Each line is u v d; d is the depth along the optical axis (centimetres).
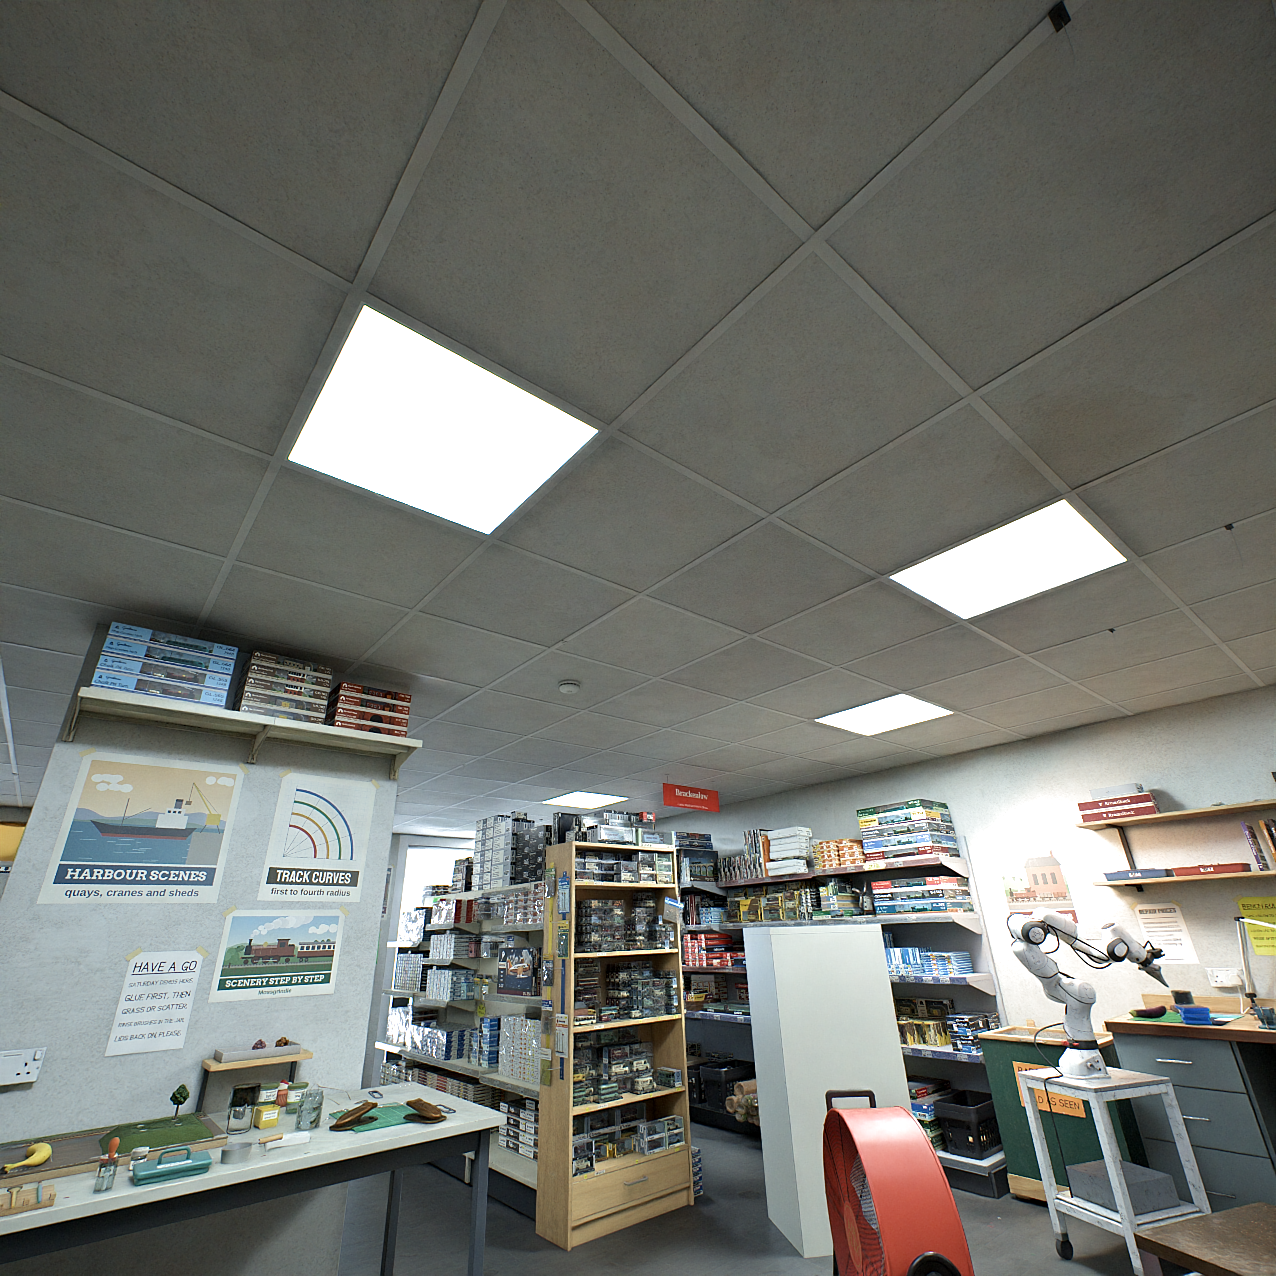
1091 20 88.5
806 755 458.3
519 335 132.0
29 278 118.0
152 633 226.1
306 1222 222.9
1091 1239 291.0
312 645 266.2
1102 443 166.9
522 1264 284.4
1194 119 99.8
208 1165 159.7
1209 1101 281.2
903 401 151.7
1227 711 356.9
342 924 260.2
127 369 137.0
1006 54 91.4
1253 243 118.4
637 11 86.3
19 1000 198.0
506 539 199.5
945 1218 181.9
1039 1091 337.9
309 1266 219.6
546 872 379.8
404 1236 314.9
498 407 149.8
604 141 100.2
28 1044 196.1
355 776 282.7
